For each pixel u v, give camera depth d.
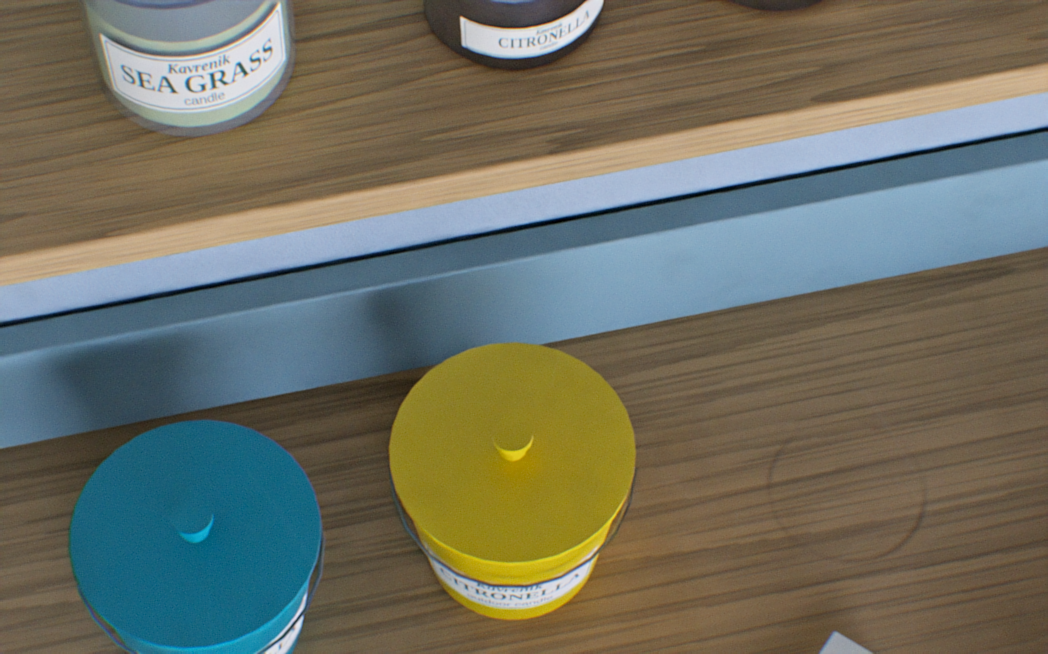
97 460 1.413
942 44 1.057
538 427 1.310
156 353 1.369
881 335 1.454
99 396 1.393
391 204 1.031
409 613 1.369
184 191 1.020
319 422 1.425
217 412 1.428
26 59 1.052
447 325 1.410
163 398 1.409
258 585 1.267
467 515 1.286
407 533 1.392
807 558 1.386
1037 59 1.054
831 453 1.417
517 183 1.038
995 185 1.414
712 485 1.407
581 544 1.281
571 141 1.033
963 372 1.443
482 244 1.377
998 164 1.403
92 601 1.263
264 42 1.005
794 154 1.395
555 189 1.378
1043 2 1.068
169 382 1.396
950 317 1.460
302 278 1.366
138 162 1.027
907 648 1.360
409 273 1.367
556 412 1.314
